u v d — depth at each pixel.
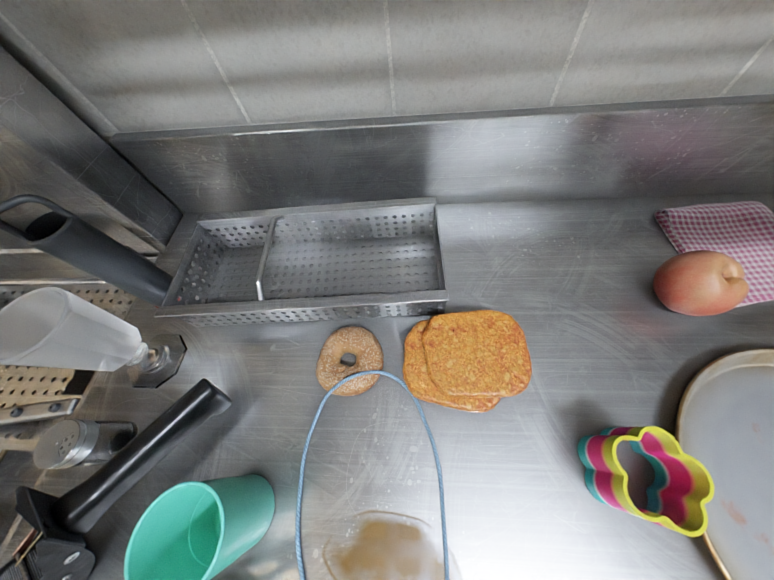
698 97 0.351
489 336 0.317
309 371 0.365
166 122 0.396
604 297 0.385
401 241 0.454
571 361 0.347
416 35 0.303
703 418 0.307
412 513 0.286
